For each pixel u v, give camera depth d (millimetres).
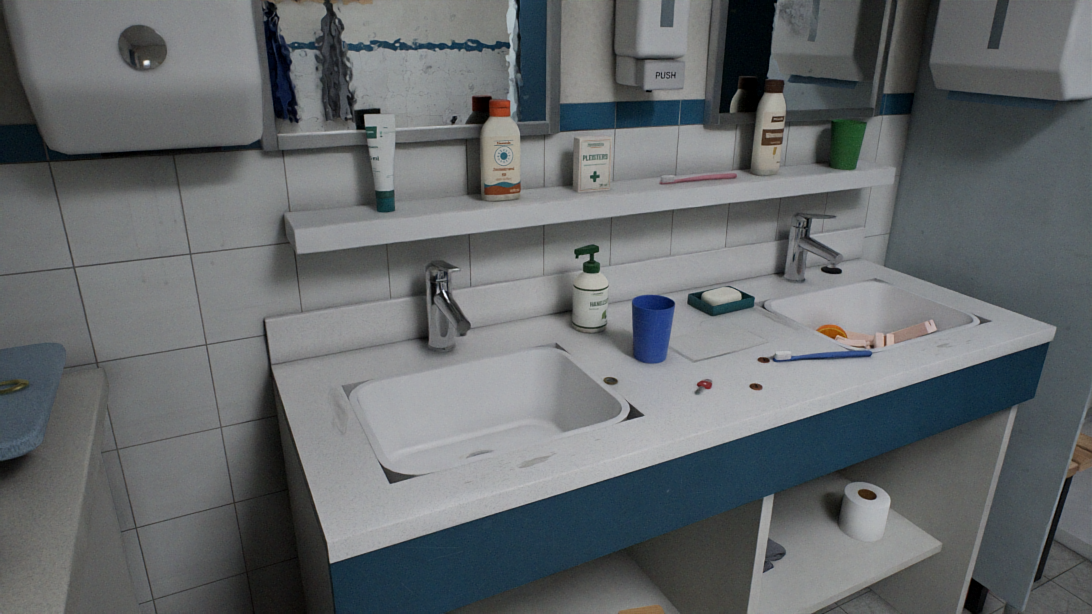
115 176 1006
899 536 1714
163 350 1111
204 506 1222
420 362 1209
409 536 837
